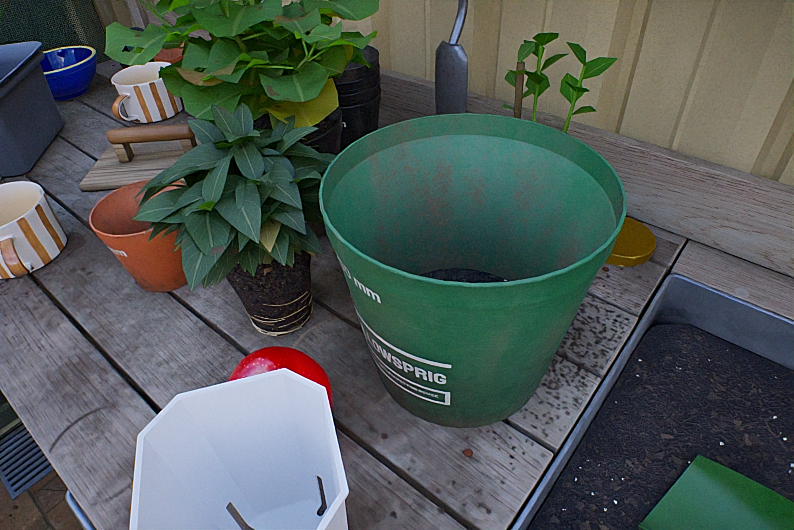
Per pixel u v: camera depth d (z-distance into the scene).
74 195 0.703
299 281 0.454
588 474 0.436
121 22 1.365
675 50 0.560
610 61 0.471
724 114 0.551
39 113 0.788
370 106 0.673
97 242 0.618
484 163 0.433
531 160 0.412
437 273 0.494
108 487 0.386
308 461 0.336
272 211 0.359
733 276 0.527
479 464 0.389
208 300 0.535
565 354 0.462
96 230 0.483
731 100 0.539
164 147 0.767
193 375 0.464
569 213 0.397
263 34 0.449
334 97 0.457
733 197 0.514
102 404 0.444
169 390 0.452
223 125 0.382
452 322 0.296
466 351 0.318
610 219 0.336
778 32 0.476
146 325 0.513
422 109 0.725
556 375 0.446
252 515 0.361
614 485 0.427
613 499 0.418
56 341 0.501
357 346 0.481
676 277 0.534
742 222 0.521
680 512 0.403
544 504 0.419
